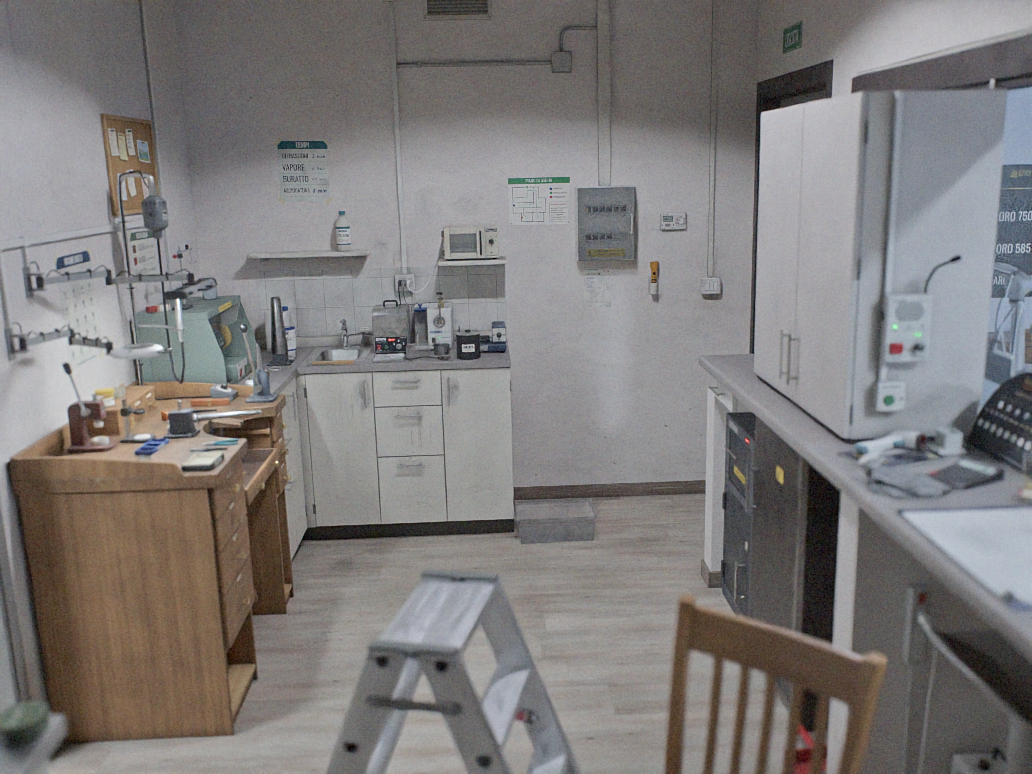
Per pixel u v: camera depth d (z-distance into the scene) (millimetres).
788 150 3112
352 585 4271
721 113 4907
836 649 1790
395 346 4771
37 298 3155
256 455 3835
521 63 4790
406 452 4666
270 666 3585
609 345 5151
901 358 2633
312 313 5038
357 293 5025
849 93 3659
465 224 4977
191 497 2961
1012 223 5077
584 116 4882
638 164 4946
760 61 4794
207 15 4701
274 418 3837
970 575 1855
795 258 3078
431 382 4594
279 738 3126
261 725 3202
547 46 4799
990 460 2554
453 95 4832
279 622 3936
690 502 5210
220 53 4742
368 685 2138
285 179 4888
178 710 3118
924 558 1995
